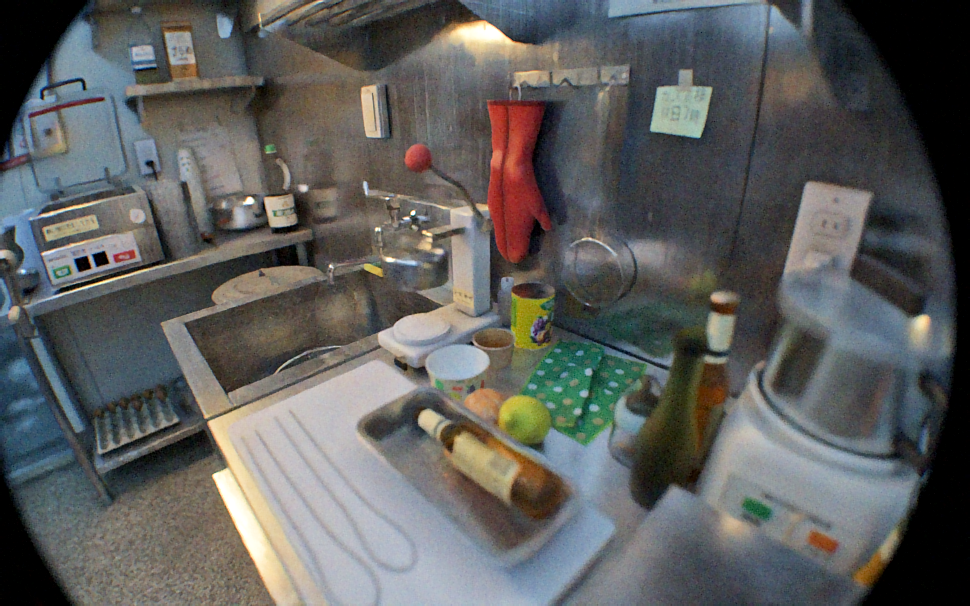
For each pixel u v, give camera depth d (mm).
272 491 459
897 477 289
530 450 456
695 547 295
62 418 1208
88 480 1475
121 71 1338
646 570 282
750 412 382
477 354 666
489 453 415
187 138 1571
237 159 1727
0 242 941
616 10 549
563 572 369
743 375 598
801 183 469
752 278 549
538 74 685
